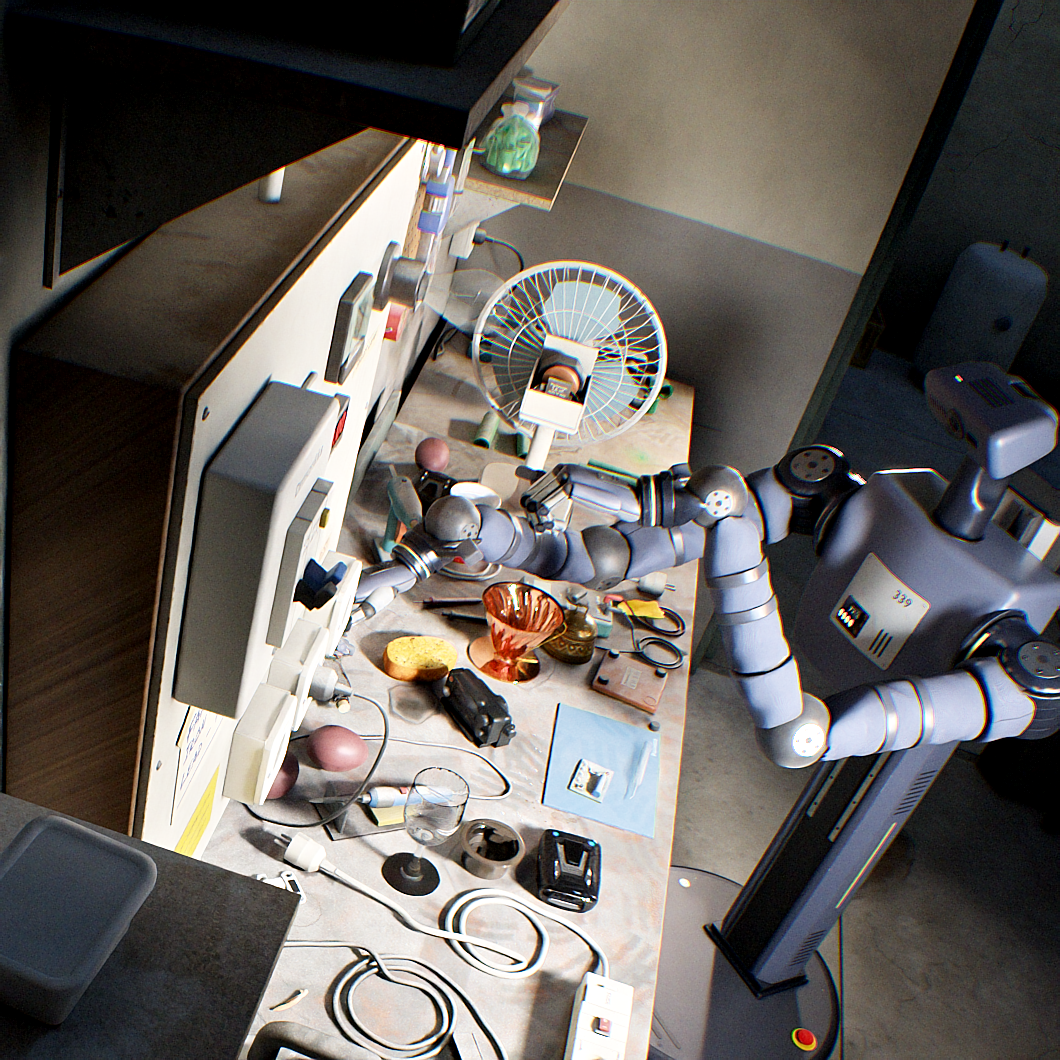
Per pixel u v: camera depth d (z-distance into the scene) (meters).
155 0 0.584
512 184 2.035
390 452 2.217
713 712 3.277
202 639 0.825
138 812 0.915
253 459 0.754
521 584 1.809
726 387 2.780
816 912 2.123
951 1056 2.574
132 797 0.901
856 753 1.505
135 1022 0.712
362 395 1.269
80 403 0.701
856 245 2.475
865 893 2.884
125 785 0.895
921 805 3.142
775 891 2.184
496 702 1.682
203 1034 0.712
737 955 2.303
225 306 0.761
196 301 0.761
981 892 2.946
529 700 1.782
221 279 0.789
